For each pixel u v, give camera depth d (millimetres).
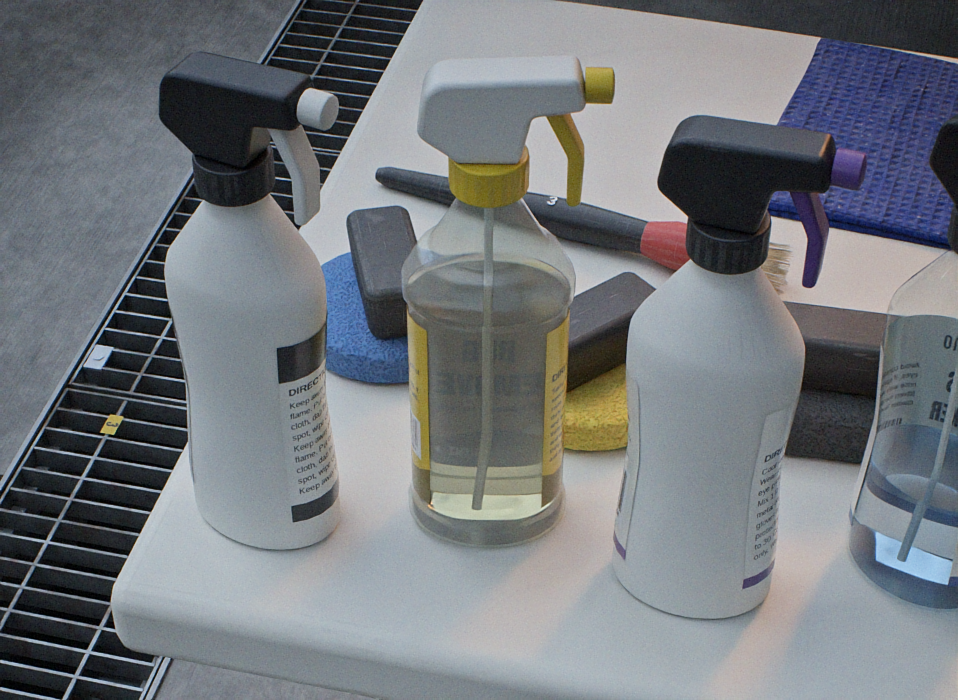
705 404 833
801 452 1002
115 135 2509
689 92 1236
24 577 2008
